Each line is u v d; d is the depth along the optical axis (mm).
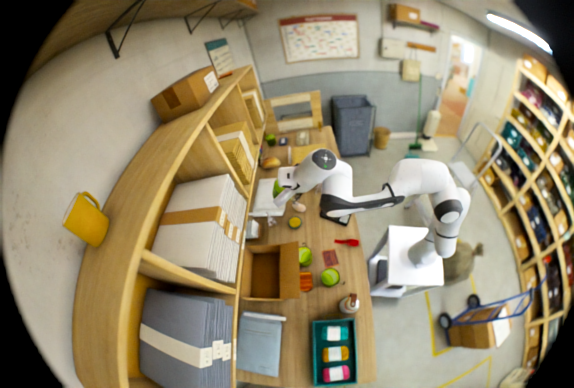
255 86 954
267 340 682
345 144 2416
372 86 2044
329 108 2387
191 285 394
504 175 1304
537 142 567
